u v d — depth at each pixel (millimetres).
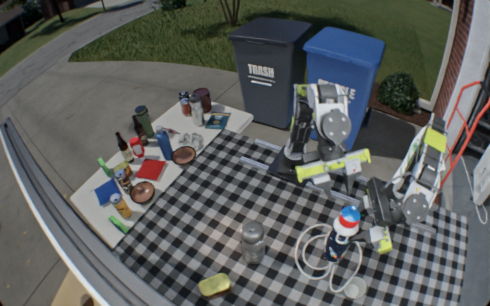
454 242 780
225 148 1308
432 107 2736
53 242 201
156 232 983
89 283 174
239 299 775
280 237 941
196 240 953
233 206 1059
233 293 792
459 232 805
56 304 1235
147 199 1272
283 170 1124
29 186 258
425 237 837
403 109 2868
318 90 574
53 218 224
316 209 1015
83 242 204
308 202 1043
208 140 1606
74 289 1318
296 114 811
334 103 561
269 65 2236
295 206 1035
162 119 1807
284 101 2461
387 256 818
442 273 700
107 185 1348
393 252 824
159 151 1568
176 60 4461
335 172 1139
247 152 1277
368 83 1826
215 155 1277
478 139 2222
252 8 7185
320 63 1958
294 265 852
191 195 1112
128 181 1282
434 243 806
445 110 2202
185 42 5305
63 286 1331
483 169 1757
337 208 1007
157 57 4855
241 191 1111
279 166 1142
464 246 749
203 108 1776
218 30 5401
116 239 1130
